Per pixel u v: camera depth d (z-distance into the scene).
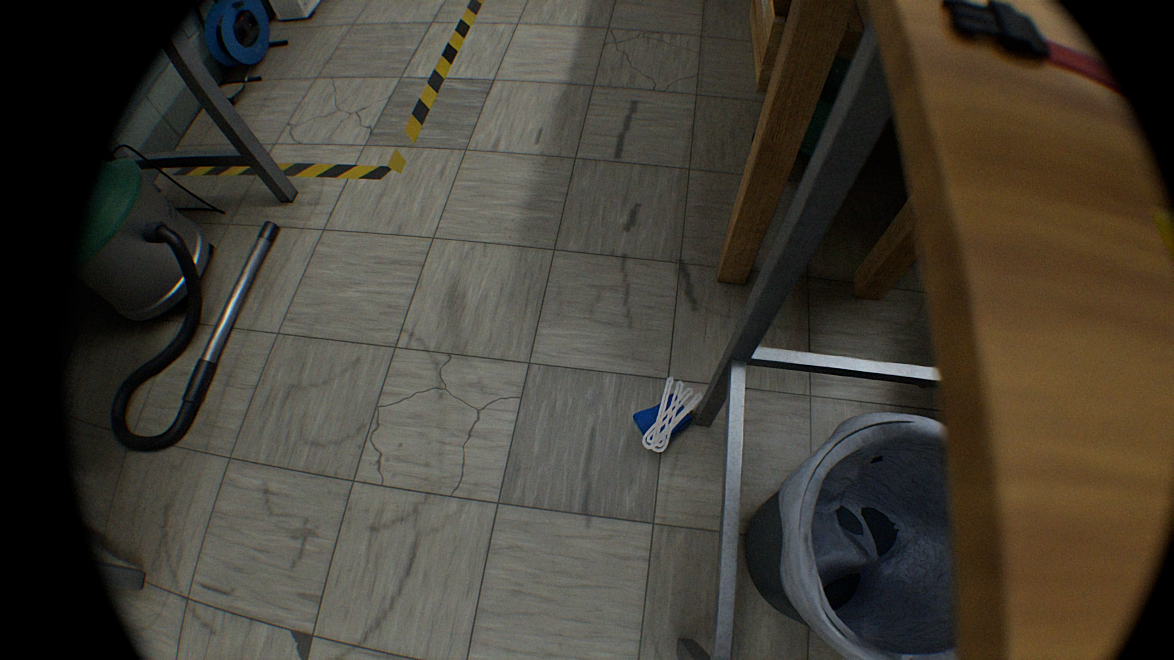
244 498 0.934
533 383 1.037
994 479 0.122
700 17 1.540
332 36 1.523
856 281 1.117
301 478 0.953
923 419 0.617
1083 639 0.103
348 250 1.168
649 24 1.520
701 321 1.097
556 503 0.942
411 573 0.889
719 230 1.194
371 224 1.198
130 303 0.987
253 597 0.861
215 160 1.096
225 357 1.056
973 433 0.133
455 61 1.446
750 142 1.311
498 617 0.862
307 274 1.141
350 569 0.888
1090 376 0.131
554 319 1.096
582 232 1.189
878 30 0.223
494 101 1.370
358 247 1.171
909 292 1.132
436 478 0.958
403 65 1.444
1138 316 0.140
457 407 1.015
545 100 1.370
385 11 1.572
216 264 1.156
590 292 1.124
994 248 0.148
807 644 0.847
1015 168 0.163
